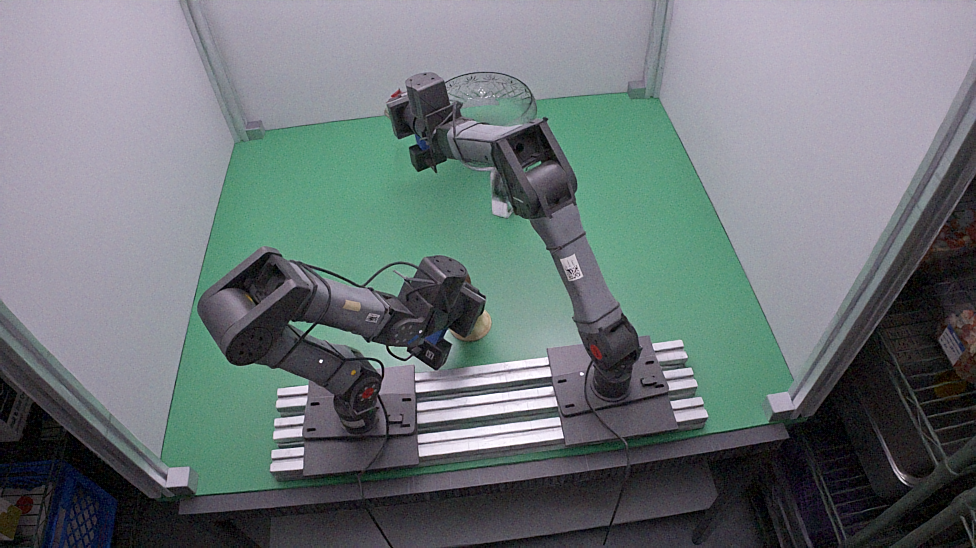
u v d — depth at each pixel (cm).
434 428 104.7
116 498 159.1
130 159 104.1
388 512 151.6
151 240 109.8
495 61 156.7
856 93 81.6
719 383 110.3
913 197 67.9
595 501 152.2
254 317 68.1
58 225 81.4
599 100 166.3
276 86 153.1
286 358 77.3
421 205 141.7
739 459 163.8
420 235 135.7
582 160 150.3
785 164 104.6
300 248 134.3
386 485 100.2
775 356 113.5
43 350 70.0
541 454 102.9
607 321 93.8
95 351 87.8
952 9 60.8
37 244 76.1
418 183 146.6
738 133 121.4
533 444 100.5
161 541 167.9
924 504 144.5
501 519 150.0
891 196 77.3
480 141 89.8
